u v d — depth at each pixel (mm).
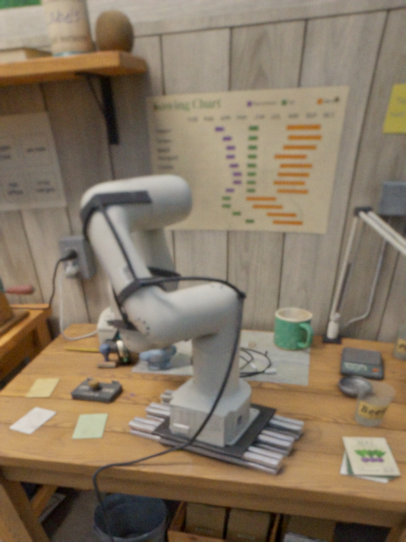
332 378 1006
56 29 685
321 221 949
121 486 912
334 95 758
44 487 1551
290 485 758
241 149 862
